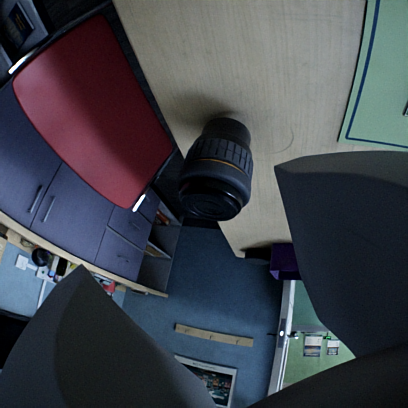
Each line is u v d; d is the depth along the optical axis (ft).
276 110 0.688
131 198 1.441
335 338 14.637
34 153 2.275
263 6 0.398
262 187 1.097
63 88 0.765
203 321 6.055
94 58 0.845
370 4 0.312
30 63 0.542
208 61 0.563
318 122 0.695
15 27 1.465
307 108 0.655
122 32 2.396
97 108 1.003
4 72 1.558
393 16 0.313
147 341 0.182
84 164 1.044
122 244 4.549
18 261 2.921
